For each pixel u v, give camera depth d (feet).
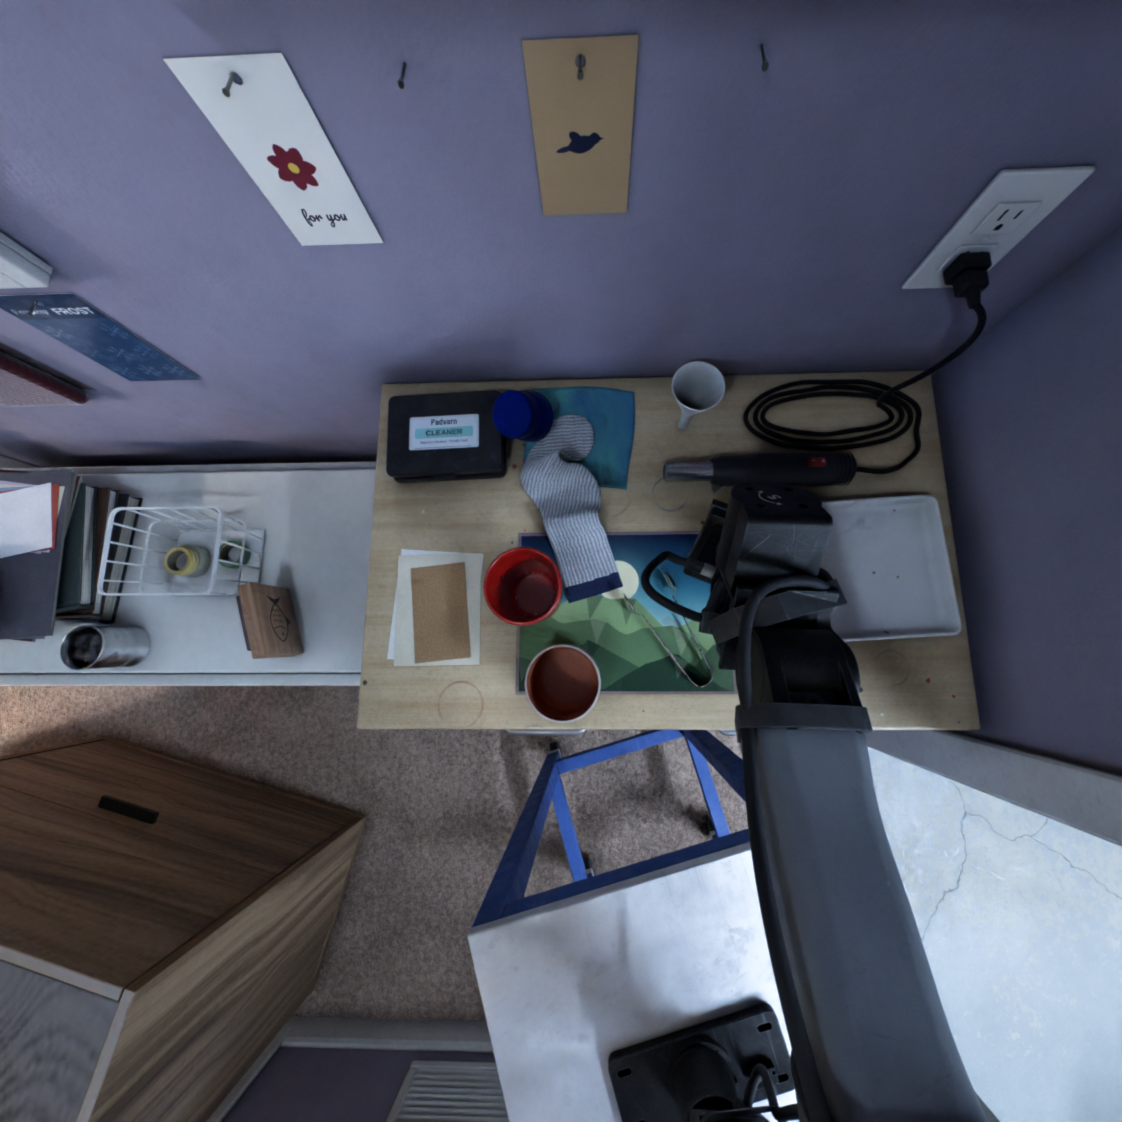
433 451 1.848
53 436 2.533
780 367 1.920
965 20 0.845
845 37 0.868
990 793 1.665
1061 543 1.438
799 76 0.928
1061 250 1.347
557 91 0.948
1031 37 0.869
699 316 1.615
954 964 4.118
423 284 1.465
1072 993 4.049
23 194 1.165
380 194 1.169
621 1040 1.572
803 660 0.874
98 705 4.784
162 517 2.469
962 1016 4.051
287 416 2.320
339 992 4.263
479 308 1.572
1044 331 1.486
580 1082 1.556
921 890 4.224
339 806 4.532
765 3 0.821
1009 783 1.579
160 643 2.356
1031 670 1.542
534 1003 1.600
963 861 4.251
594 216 1.232
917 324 1.661
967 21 0.846
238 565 2.364
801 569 0.990
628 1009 1.586
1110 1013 4.014
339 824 4.227
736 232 1.283
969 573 1.795
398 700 1.782
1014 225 1.239
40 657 2.367
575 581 1.814
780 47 0.882
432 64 0.906
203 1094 2.998
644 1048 1.542
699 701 1.740
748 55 0.894
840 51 0.889
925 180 1.139
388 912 4.359
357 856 4.450
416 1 0.817
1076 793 1.358
